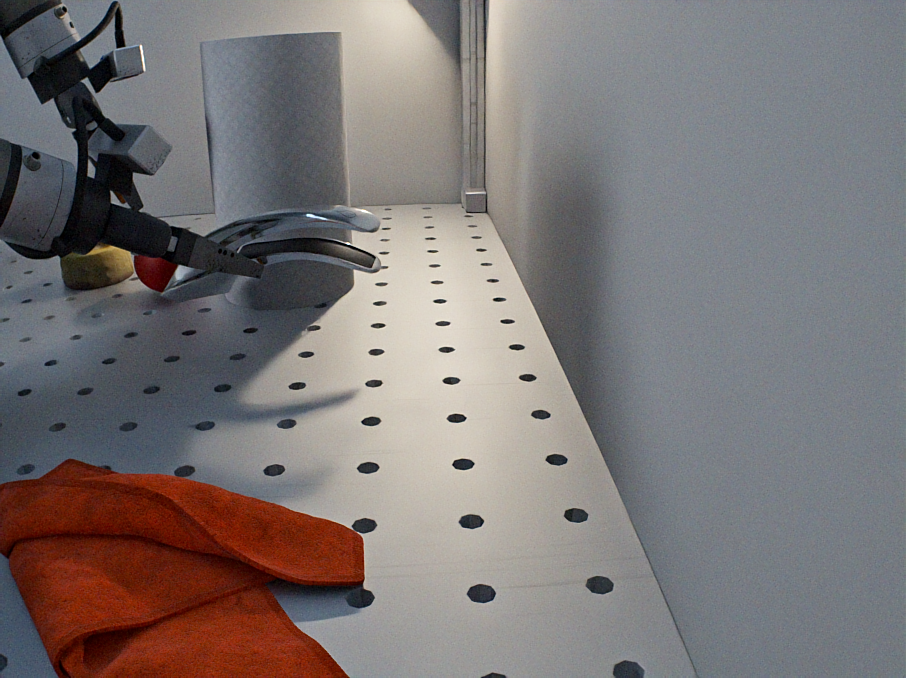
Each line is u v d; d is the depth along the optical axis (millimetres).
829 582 163
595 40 367
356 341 552
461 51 875
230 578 298
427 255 757
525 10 571
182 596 279
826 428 168
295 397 469
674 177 270
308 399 466
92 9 840
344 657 267
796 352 183
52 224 415
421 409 452
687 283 263
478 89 893
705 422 250
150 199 955
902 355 135
